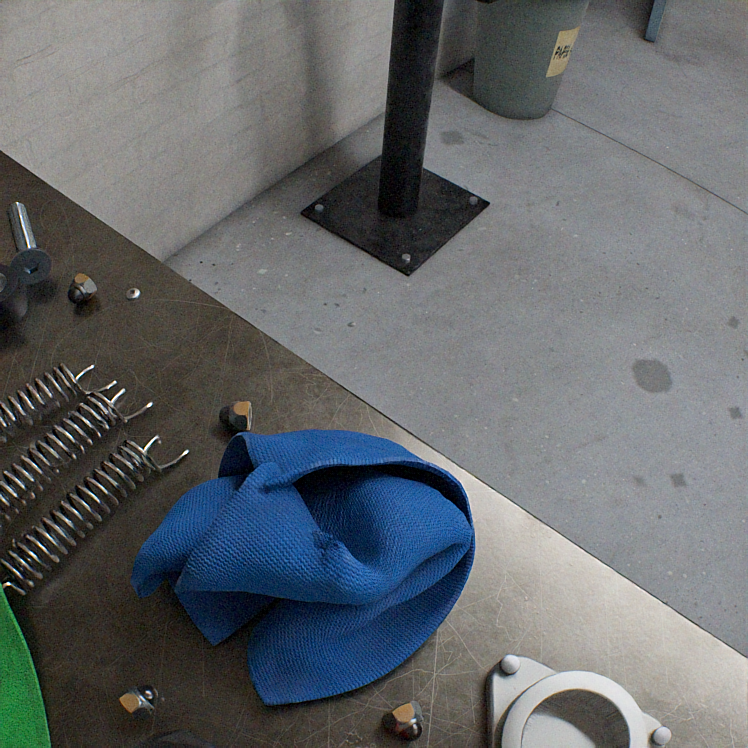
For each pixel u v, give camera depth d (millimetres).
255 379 349
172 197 1425
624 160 1837
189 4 1150
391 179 1534
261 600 279
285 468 265
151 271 387
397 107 1384
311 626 257
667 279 1576
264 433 331
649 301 1530
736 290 1575
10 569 265
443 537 255
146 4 1075
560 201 1708
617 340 1458
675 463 1290
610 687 246
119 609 278
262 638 261
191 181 1444
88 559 289
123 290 378
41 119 1049
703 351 1456
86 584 282
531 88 1812
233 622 273
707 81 2180
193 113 1331
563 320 1480
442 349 1416
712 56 2313
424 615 278
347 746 252
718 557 1178
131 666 264
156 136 1288
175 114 1294
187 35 1194
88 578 284
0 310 347
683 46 2328
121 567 288
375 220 1609
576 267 1576
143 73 1168
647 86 2101
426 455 329
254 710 258
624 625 285
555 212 1682
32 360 347
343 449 271
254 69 1392
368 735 255
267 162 1614
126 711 253
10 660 254
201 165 1440
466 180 1730
